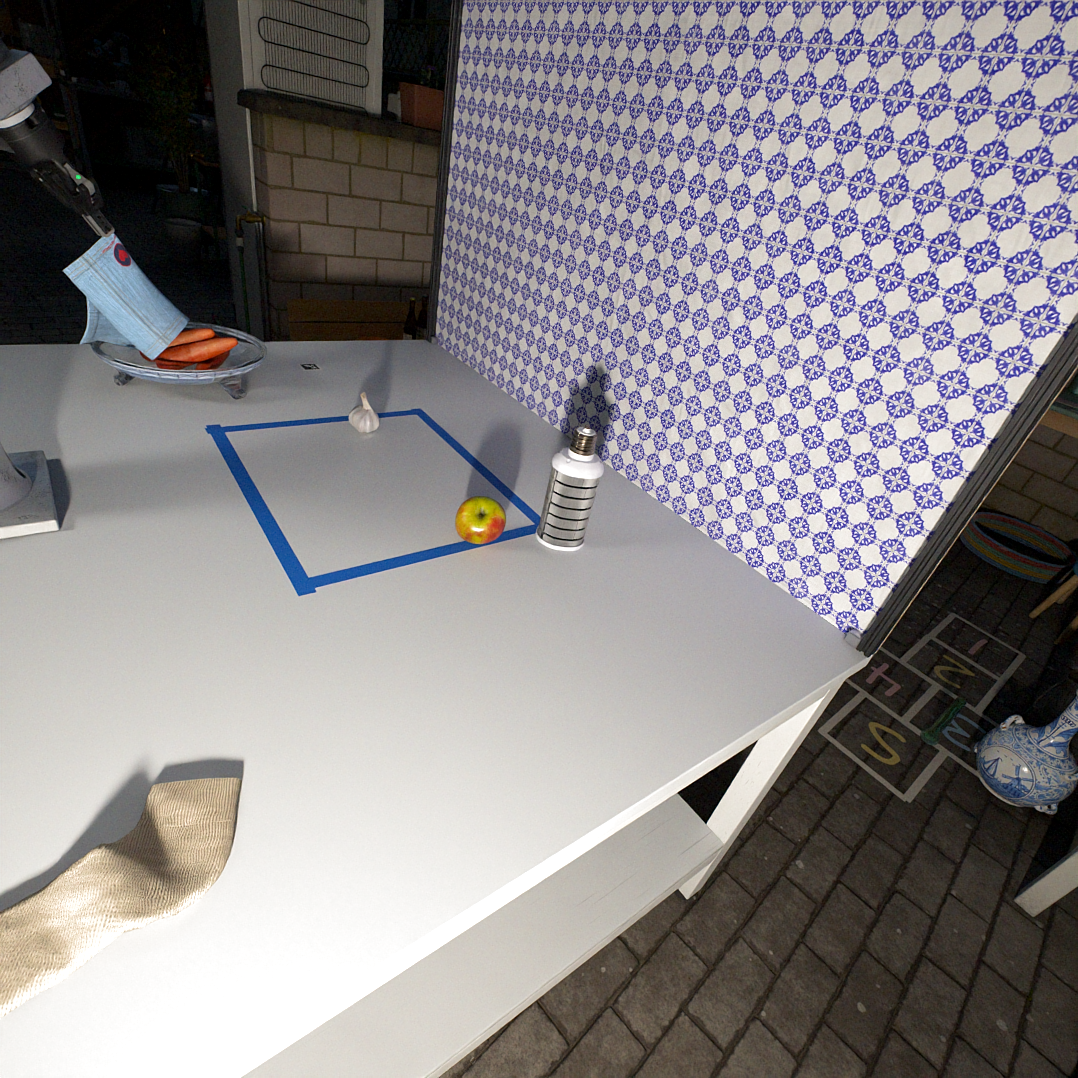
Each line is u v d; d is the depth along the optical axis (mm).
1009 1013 1187
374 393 1293
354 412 1108
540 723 650
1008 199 638
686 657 782
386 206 2827
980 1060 1110
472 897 492
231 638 667
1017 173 628
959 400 712
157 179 7009
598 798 588
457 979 857
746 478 967
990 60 625
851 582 866
